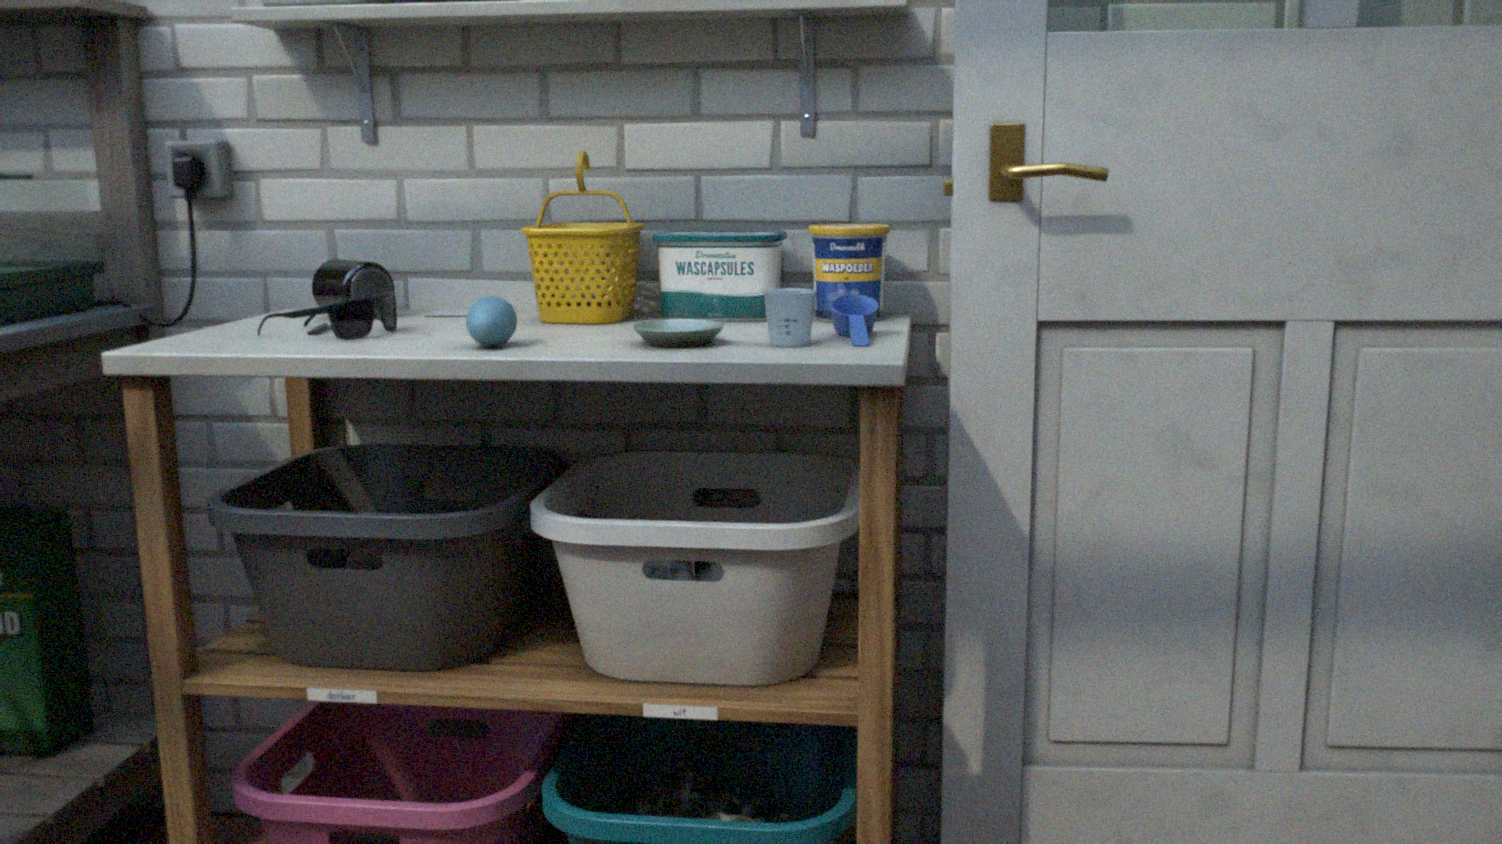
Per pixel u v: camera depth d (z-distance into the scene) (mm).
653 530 1545
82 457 2116
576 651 1748
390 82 1932
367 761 2042
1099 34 1631
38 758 1967
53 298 1833
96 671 2187
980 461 1743
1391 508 1727
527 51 1894
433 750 2049
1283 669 1773
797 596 1588
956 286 1701
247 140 1975
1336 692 1780
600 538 1556
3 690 1950
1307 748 1804
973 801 1837
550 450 2007
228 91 1965
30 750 1968
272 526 1609
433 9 1784
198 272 2029
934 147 1847
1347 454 1723
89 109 1999
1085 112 1650
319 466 1945
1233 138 1644
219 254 2016
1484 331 1682
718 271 1791
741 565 1565
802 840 1607
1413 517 1728
